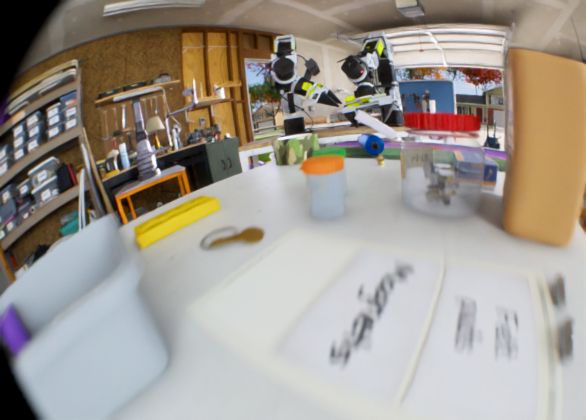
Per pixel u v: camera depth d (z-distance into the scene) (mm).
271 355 93
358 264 152
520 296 101
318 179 233
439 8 2120
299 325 109
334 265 155
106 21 666
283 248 181
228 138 2545
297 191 314
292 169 455
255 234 201
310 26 2982
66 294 91
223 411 65
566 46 1660
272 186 354
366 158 484
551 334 72
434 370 78
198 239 211
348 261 157
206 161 2182
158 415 54
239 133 3107
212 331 106
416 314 108
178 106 2195
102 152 1500
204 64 2323
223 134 2967
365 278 139
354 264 153
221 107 2810
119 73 1338
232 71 2677
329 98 614
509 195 154
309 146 496
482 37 2529
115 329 52
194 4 1325
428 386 71
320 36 3556
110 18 674
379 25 3082
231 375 82
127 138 1728
